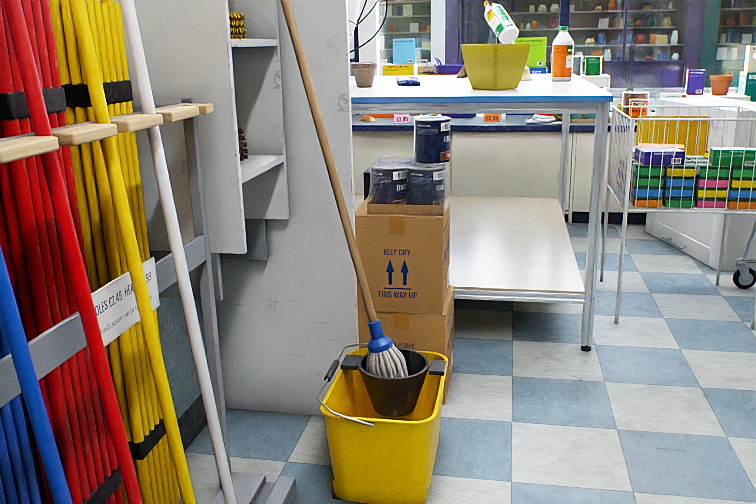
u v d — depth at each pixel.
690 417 2.067
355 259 1.796
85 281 1.049
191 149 1.515
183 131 1.565
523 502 1.705
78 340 1.115
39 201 1.160
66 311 1.242
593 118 4.176
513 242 3.075
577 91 2.445
